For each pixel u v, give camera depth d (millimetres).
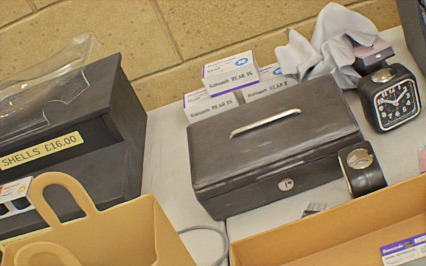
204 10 1168
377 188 711
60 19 1164
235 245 730
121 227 699
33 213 933
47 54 1208
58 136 996
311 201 835
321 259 740
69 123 975
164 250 627
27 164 1028
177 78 1254
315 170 829
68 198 930
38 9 1149
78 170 985
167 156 1056
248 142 858
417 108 870
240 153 845
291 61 994
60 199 936
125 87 1111
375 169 711
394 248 700
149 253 727
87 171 972
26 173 1040
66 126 978
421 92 929
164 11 1166
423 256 673
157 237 621
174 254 660
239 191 836
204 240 854
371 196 705
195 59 1234
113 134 1000
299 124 846
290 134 836
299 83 934
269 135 853
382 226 736
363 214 721
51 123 989
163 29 1189
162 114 1177
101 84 1032
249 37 1205
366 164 722
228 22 1184
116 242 712
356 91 999
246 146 852
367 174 711
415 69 984
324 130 814
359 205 711
